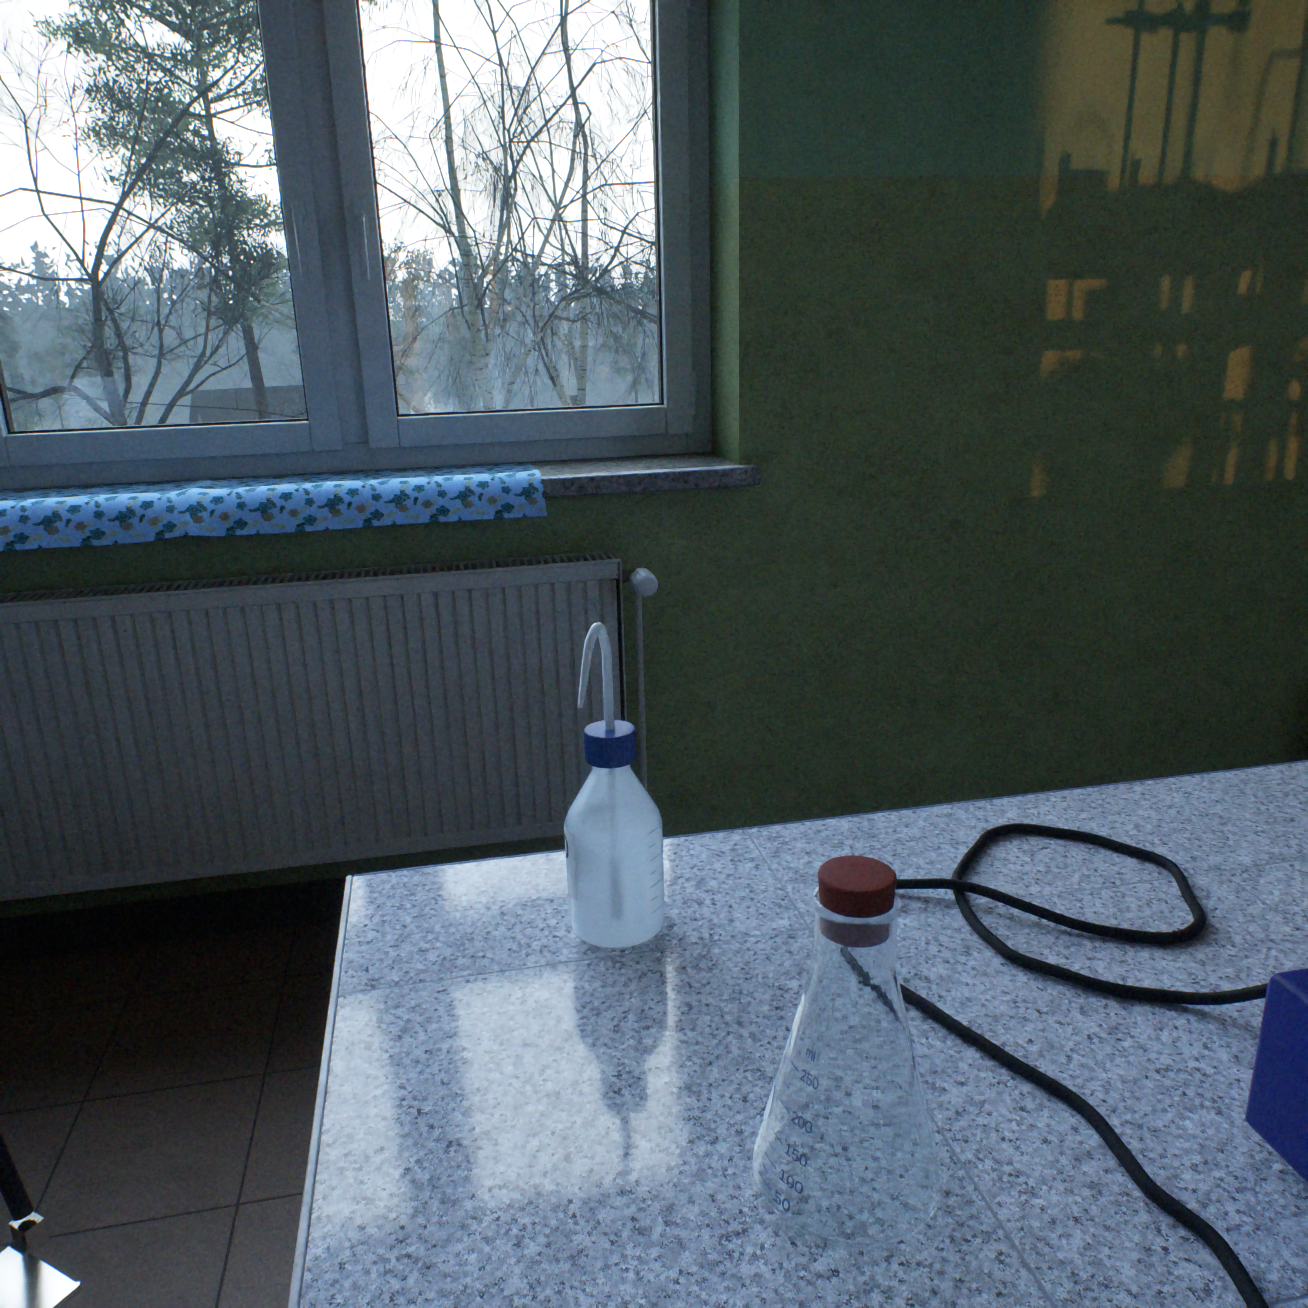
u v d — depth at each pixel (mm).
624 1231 460
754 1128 516
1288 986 460
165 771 2074
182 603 1987
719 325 2304
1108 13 2127
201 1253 1518
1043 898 710
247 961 2219
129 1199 1617
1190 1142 500
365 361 2227
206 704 2052
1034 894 715
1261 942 654
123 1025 2025
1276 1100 471
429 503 2061
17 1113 1803
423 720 2148
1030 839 790
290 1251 1517
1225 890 713
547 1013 607
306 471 2289
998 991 615
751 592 2342
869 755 2524
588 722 2229
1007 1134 508
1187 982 618
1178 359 2381
